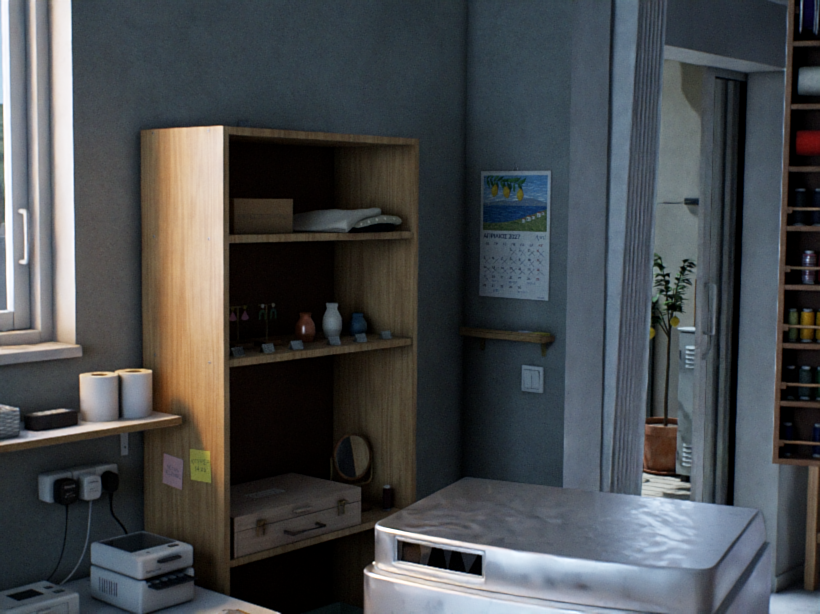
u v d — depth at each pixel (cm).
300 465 354.6
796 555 548.1
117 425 284.2
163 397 306.6
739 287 555.6
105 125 300.2
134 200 308.0
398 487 348.2
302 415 354.0
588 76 383.3
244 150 331.4
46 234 300.5
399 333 344.5
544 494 293.0
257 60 335.1
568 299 382.9
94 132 298.0
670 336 765.1
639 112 397.4
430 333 396.8
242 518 299.9
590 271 391.1
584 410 393.7
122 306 307.3
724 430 542.6
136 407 293.9
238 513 302.2
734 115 530.8
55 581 297.9
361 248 352.0
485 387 404.9
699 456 519.2
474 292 405.6
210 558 298.4
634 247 404.3
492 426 404.0
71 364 297.3
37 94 296.2
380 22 370.2
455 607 249.8
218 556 296.4
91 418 288.1
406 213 340.2
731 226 535.3
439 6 389.9
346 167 353.9
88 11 294.6
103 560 282.4
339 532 324.9
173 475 305.7
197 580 302.2
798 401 257.6
